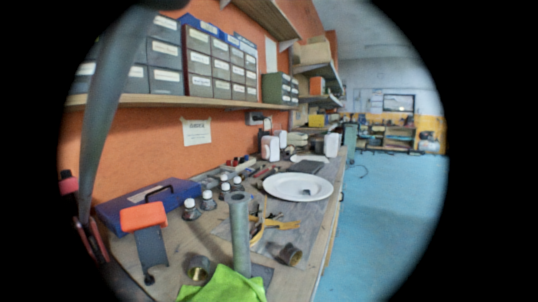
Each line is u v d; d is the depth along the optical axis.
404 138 4.609
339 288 1.038
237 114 1.027
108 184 0.482
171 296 0.226
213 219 0.430
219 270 0.259
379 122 5.126
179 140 0.699
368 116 5.428
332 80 2.174
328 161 0.911
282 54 1.526
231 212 0.212
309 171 0.677
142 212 0.268
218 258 0.305
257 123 1.154
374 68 4.999
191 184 0.555
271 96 1.199
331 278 1.125
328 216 0.423
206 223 0.413
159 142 0.623
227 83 0.671
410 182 2.635
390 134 5.150
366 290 0.984
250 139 1.184
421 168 3.287
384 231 1.551
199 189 0.562
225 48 0.636
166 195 0.478
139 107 0.533
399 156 4.357
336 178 0.674
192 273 0.259
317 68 1.673
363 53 4.674
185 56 0.497
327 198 0.511
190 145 0.750
